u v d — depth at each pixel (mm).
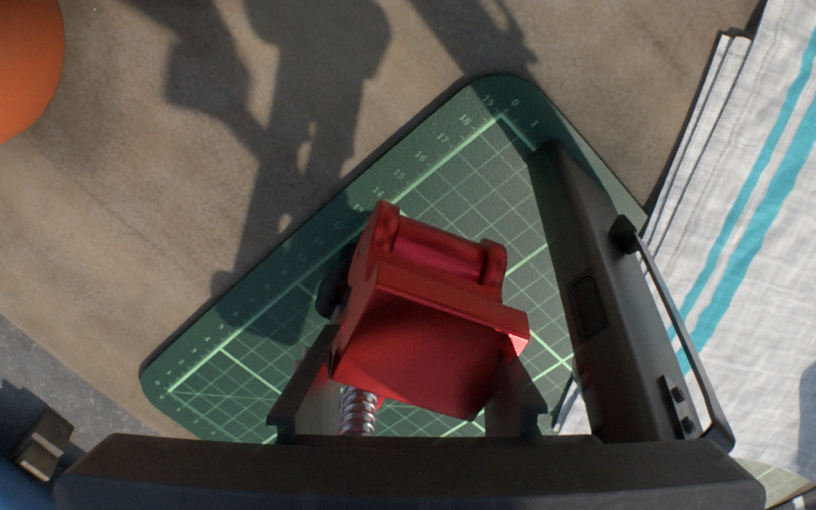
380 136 242
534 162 233
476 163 243
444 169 244
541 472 94
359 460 99
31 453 1485
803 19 206
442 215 254
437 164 243
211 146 245
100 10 217
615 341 148
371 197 251
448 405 164
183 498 87
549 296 272
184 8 218
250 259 271
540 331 281
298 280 272
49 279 280
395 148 241
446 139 238
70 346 301
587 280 170
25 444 1525
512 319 155
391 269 152
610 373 142
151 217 262
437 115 234
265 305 279
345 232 259
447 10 217
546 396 301
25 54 201
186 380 303
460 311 150
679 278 260
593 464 96
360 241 194
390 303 148
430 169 245
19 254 274
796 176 237
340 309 235
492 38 221
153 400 312
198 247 269
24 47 199
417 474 94
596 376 145
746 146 232
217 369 299
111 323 292
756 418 302
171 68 229
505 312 156
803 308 270
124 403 319
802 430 307
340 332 187
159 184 254
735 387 291
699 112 229
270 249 268
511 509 86
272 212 259
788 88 219
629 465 95
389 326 152
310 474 93
